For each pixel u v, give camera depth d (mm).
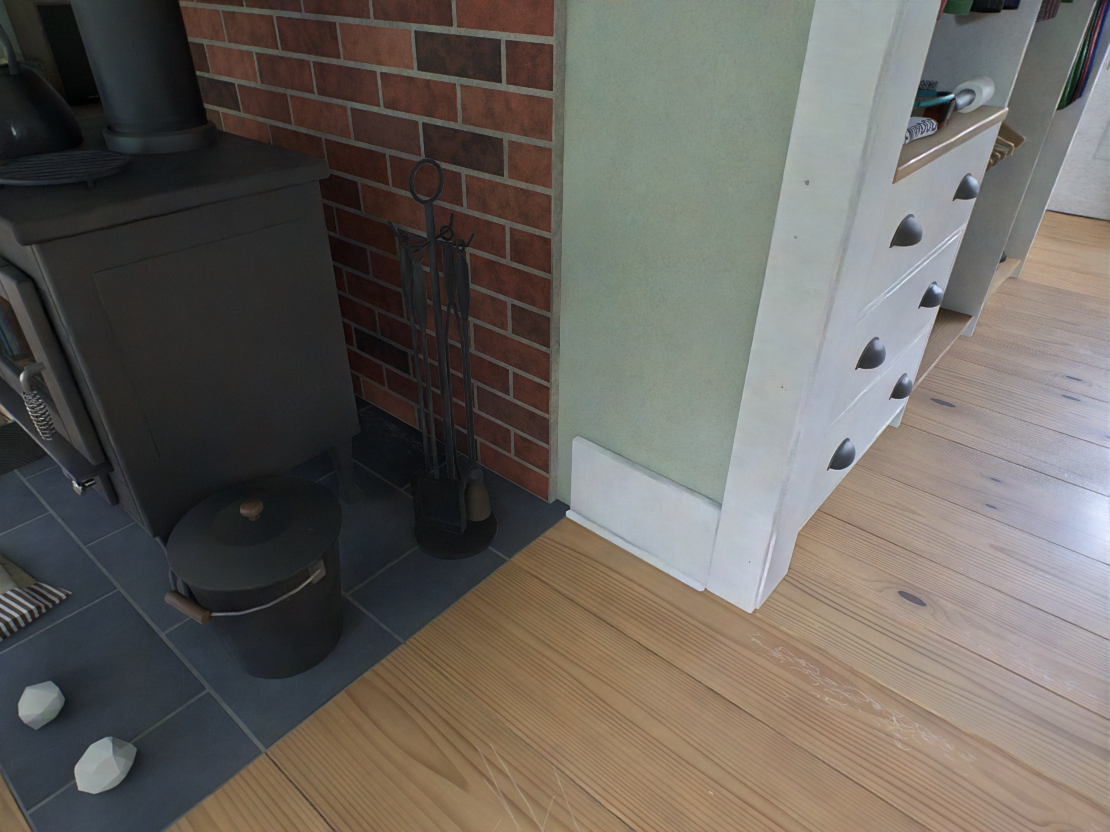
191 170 1077
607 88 1033
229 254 1091
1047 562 1379
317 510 1097
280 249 1153
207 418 1163
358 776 1006
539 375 1357
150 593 1287
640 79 993
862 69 793
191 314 1080
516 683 1138
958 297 2170
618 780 1006
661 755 1038
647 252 1107
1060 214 3266
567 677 1148
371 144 1399
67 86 1869
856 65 795
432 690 1125
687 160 998
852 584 1325
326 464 1616
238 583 979
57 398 1084
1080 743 1058
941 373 2002
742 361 1076
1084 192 3185
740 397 1106
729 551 1231
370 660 1171
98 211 922
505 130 1160
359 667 1159
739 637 1219
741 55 890
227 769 1013
